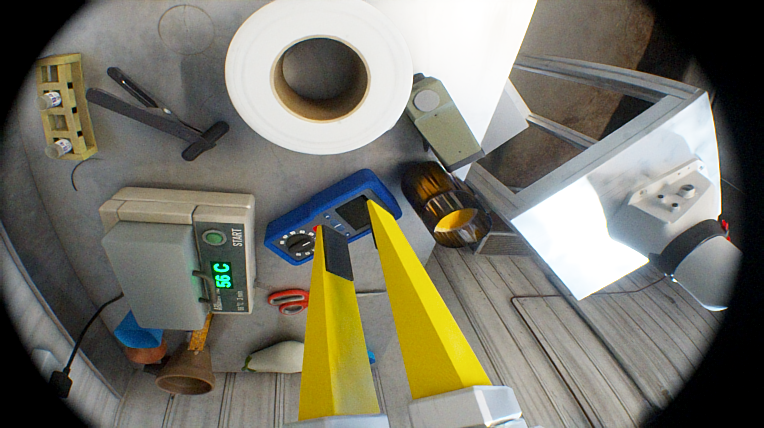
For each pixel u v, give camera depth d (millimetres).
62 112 300
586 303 1225
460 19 331
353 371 121
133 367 688
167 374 546
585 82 646
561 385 864
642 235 485
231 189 429
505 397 90
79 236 441
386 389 794
